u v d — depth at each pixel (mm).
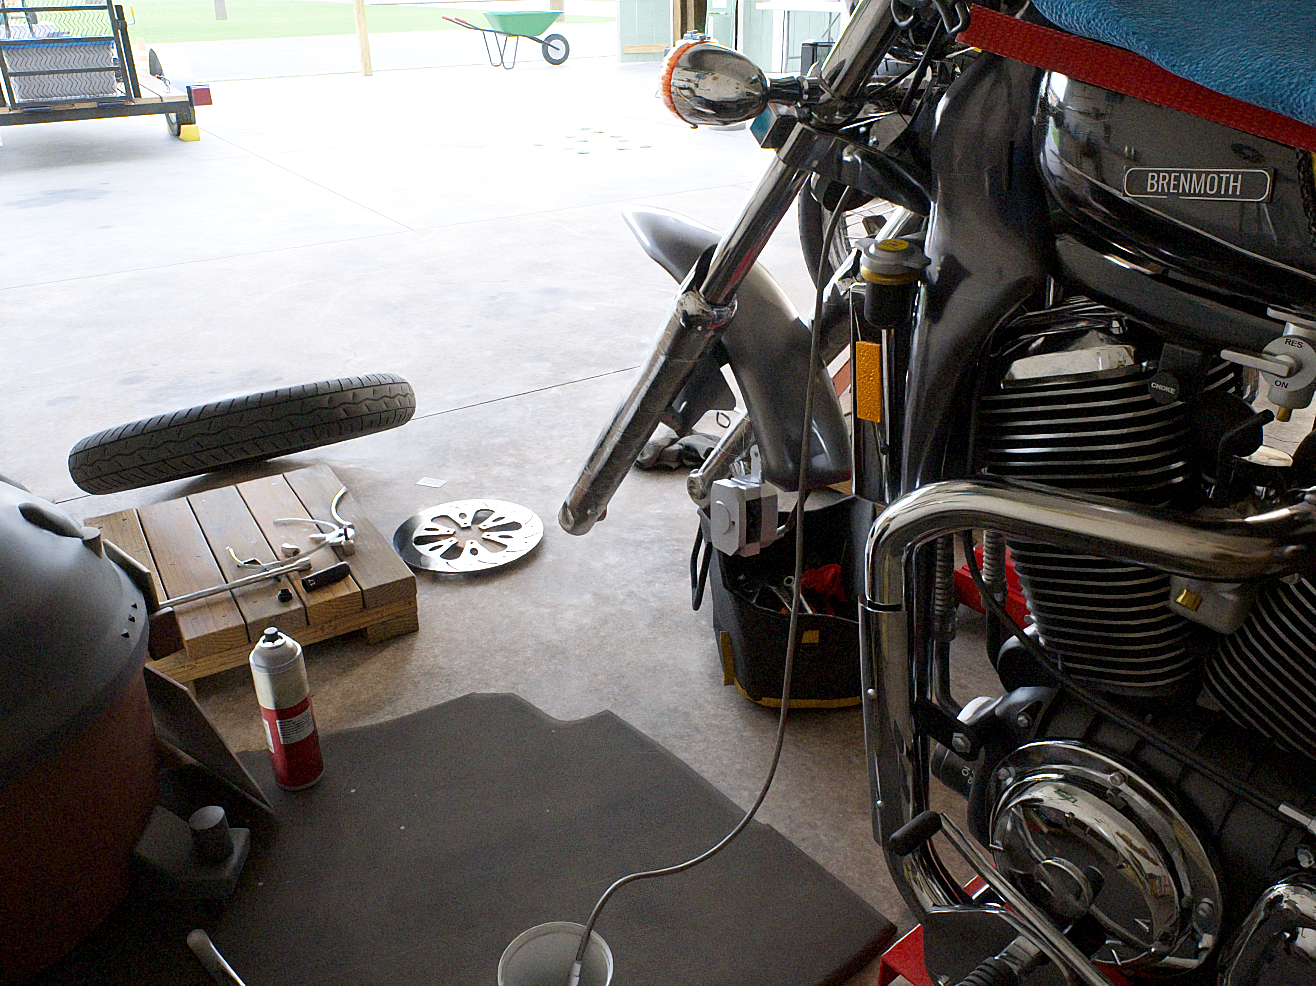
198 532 1918
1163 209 628
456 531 2121
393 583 1756
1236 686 803
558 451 2493
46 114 6018
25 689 1010
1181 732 821
